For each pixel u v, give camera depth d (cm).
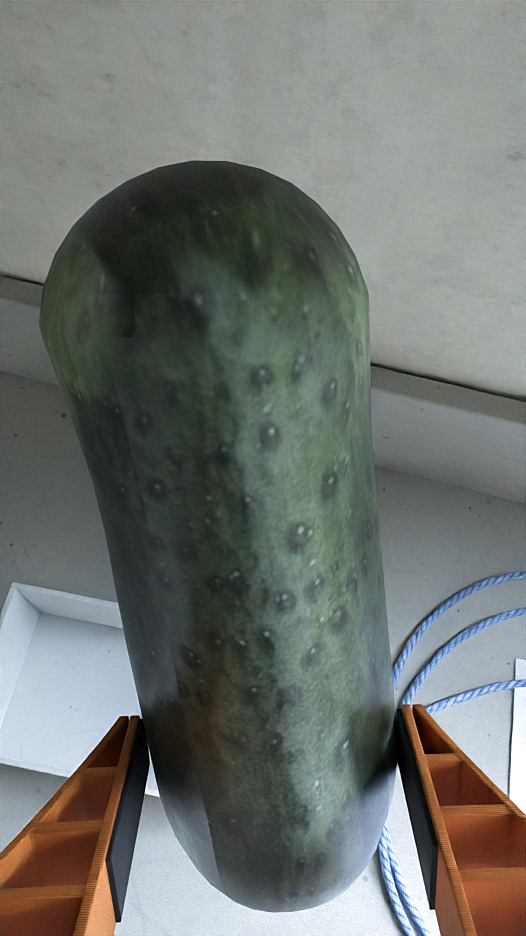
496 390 40.0
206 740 12.1
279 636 11.3
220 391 9.7
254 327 9.7
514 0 22.5
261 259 9.8
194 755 12.4
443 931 11.9
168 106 29.3
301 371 10.3
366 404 12.3
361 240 32.8
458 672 42.2
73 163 33.4
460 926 10.7
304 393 10.4
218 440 10.0
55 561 44.4
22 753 39.3
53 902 11.4
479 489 46.8
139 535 11.1
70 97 30.2
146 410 10.0
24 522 45.5
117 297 9.6
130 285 9.6
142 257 9.6
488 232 30.6
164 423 10.0
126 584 12.0
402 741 14.6
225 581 10.9
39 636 42.0
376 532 13.3
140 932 36.3
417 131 27.3
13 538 45.0
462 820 12.5
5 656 38.5
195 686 11.8
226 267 9.6
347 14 24.2
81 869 12.9
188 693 11.9
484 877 11.4
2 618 37.3
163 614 11.5
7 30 28.2
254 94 27.7
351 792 13.2
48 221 37.5
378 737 13.8
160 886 37.2
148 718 13.4
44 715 40.2
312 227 10.8
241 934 36.4
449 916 11.4
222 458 10.1
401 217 31.1
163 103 29.2
